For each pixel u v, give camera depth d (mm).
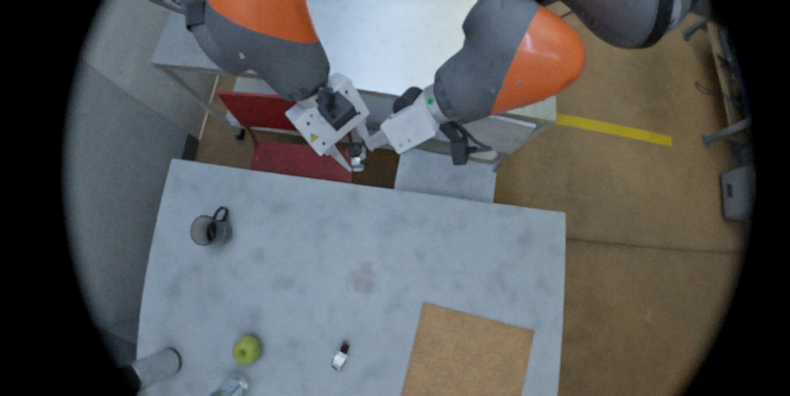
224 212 884
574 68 360
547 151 1819
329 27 1017
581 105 1912
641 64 2041
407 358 838
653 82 2017
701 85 2069
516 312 890
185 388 761
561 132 1856
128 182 1161
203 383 771
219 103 1718
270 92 1420
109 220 1065
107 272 1054
